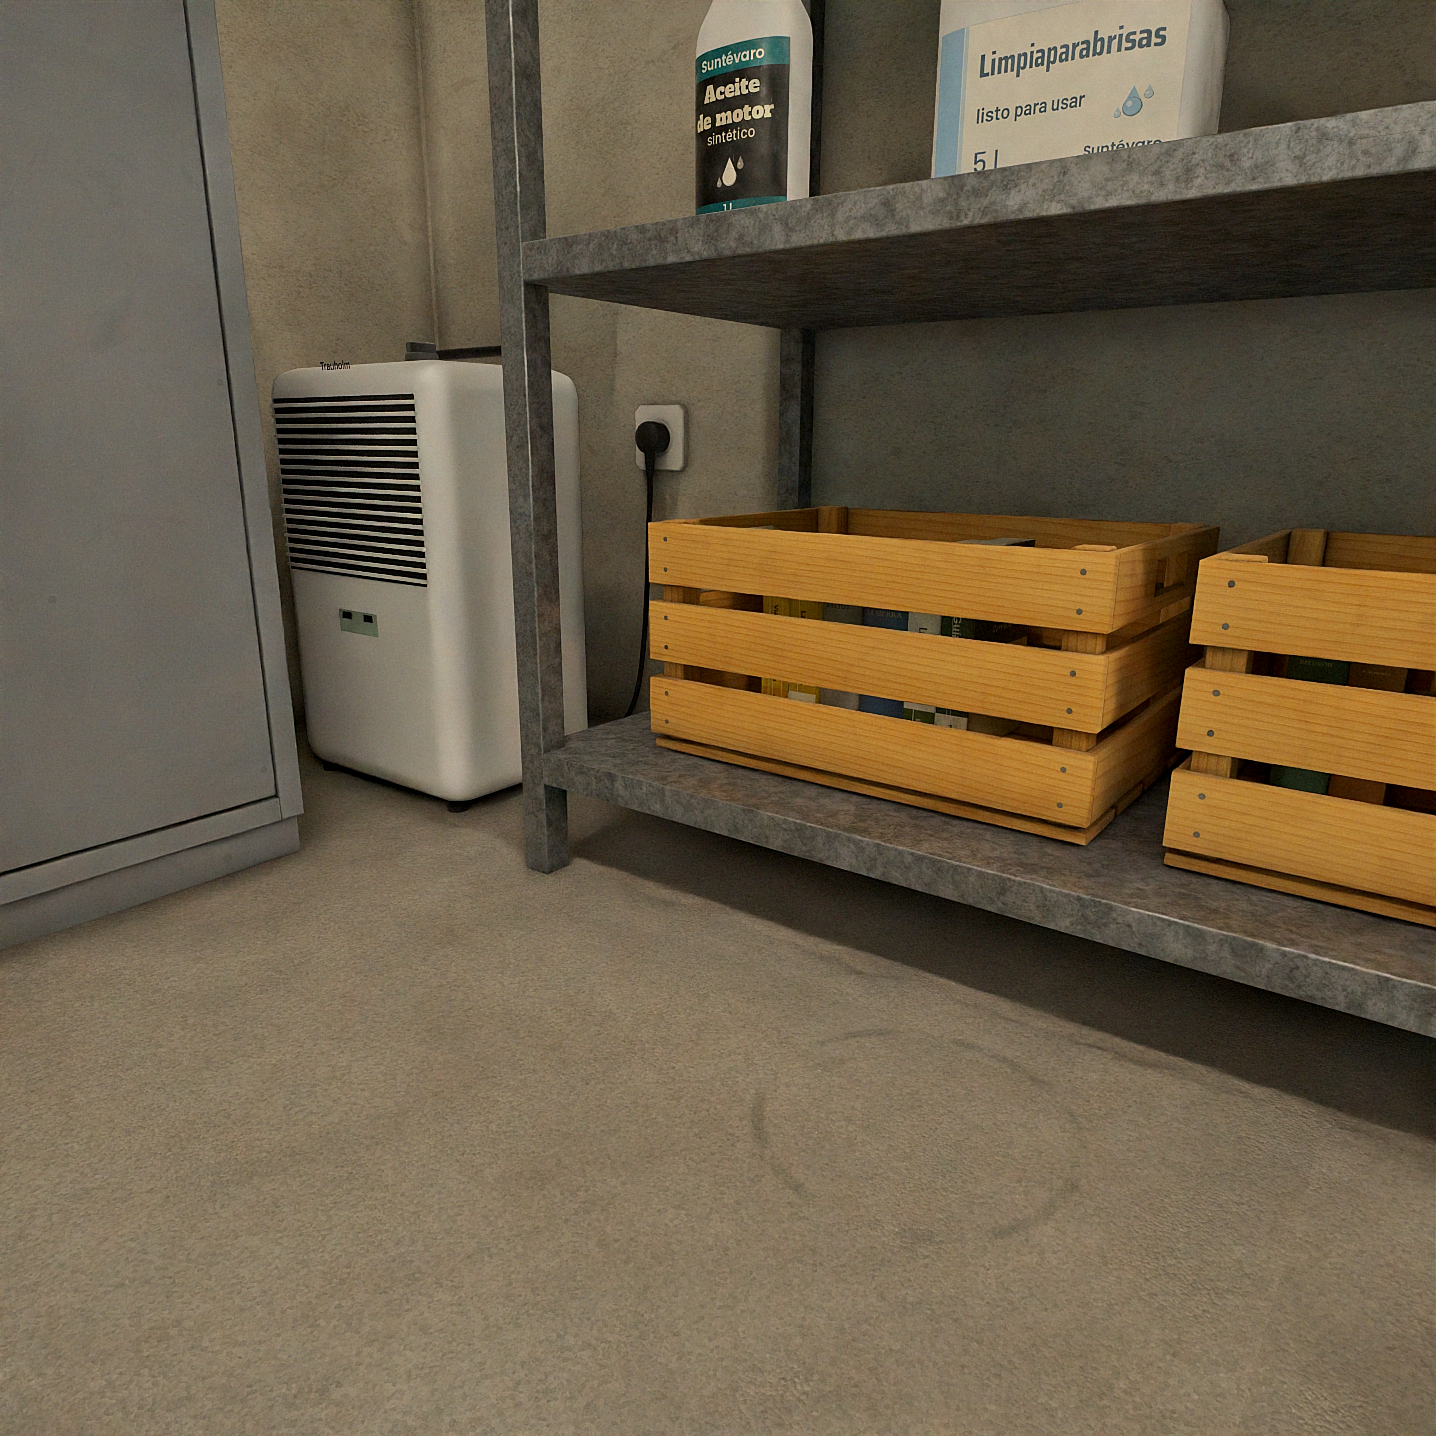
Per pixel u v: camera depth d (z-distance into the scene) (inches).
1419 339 33.25
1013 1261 20.25
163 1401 17.21
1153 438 38.69
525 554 35.13
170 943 32.78
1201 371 37.24
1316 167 19.64
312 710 48.49
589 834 42.02
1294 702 24.26
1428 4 31.40
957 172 28.81
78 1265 20.03
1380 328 33.81
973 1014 28.98
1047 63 26.91
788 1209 21.59
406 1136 23.78
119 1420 16.88
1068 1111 24.80
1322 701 23.90
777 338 47.49
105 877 34.42
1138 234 24.57
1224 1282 19.77
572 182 52.78
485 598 42.57
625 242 29.85
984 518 39.71
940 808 30.87
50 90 29.28
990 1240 20.78
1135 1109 24.89
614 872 38.34
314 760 51.45
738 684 40.49
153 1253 20.33
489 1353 18.15
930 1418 16.99
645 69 48.71
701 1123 24.29
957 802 30.72
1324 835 24.48
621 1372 17.80
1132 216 22.62
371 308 57.70
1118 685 28.17
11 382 29.70
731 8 31.45
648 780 34.02
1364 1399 17.37
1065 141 27.08
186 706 35.33
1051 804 28.46
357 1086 25.60
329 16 53.06
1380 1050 27.37
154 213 31.97
